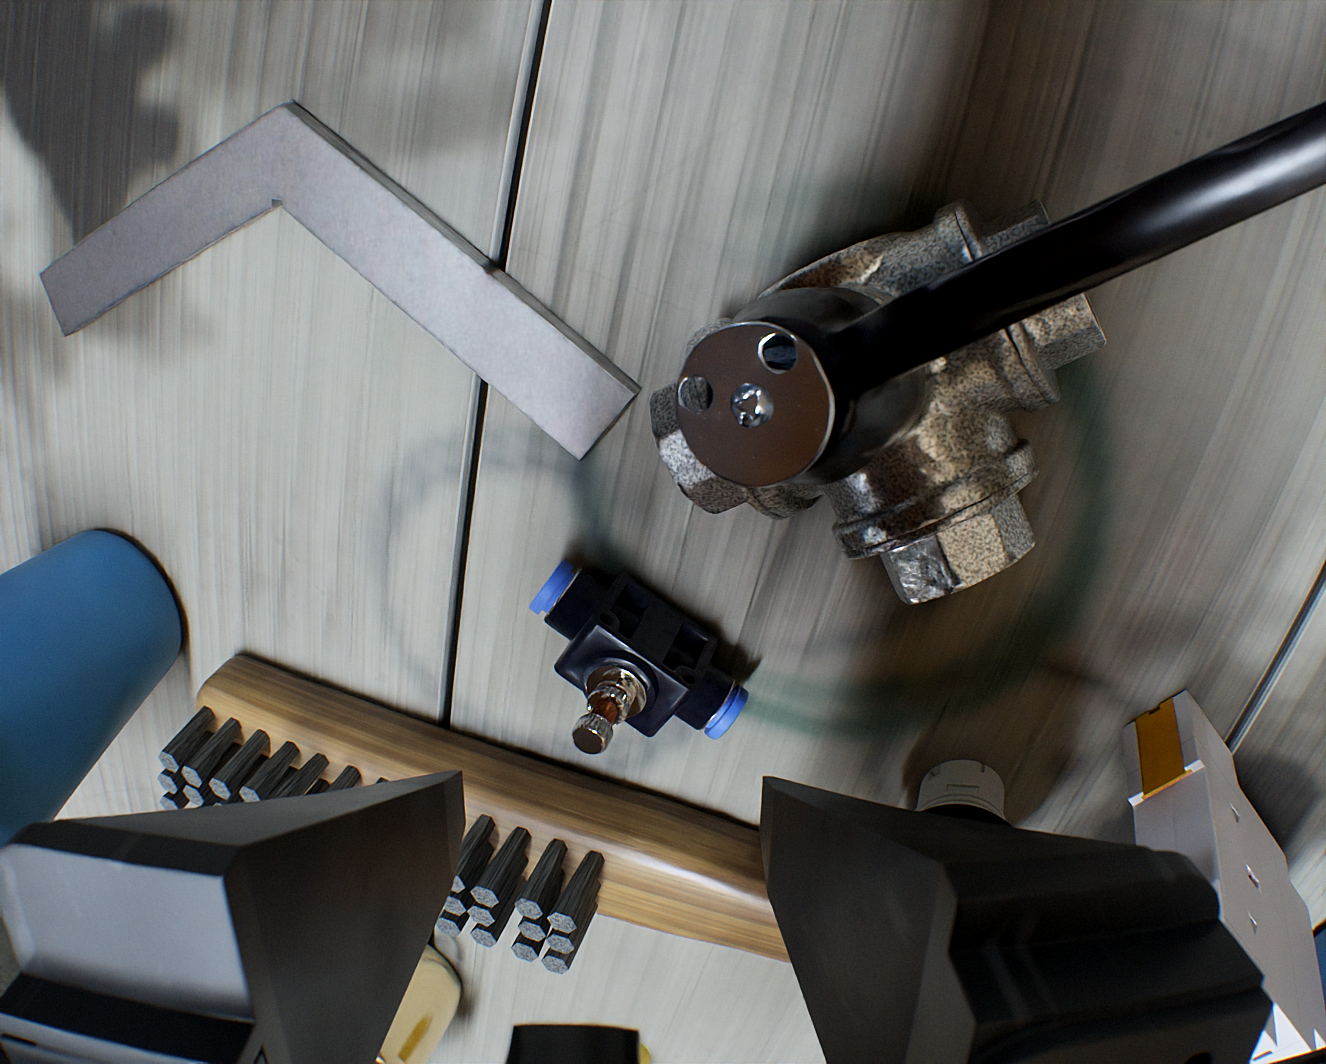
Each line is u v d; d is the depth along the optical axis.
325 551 0.260
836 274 0.164
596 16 0.183
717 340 0.122
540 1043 0.067
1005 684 0.220
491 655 0.258
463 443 0.234
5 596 0.238
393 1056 0.280
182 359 0.247
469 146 0.202
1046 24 0.161
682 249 0.199
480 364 0.217
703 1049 0.310
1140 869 0.086
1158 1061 0.074
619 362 0.214
